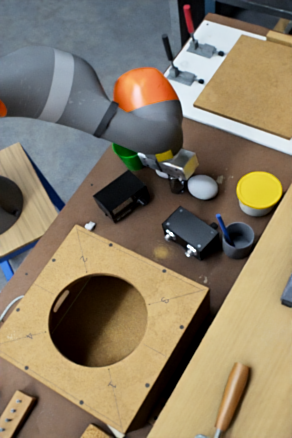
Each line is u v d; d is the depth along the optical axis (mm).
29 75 738
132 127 820
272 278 771
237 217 1116
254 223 1104
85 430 959
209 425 690
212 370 722
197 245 1023
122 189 1107
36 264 1136
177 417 700
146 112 840
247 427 682
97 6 2740
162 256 1100
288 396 692
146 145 857
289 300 732
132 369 787
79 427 963
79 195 1204
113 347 1008
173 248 1105
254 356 723
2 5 2862
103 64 2535
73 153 2307
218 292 1044
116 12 2696
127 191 1102
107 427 955
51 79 755
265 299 758
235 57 1295
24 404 973
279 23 2254
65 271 882
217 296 1041
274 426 677
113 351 1004
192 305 820
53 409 985
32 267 1134
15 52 758
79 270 879
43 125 2410
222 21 1398
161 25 2601
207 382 716
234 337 739
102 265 877
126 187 1108
